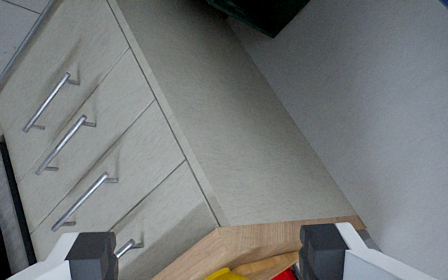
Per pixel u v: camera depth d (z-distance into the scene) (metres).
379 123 1.099
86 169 0.883
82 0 0.970
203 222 0.677
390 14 1.116
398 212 1.045
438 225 0.988
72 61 0.965
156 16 1.003
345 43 1.183
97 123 0.879
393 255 1.040
